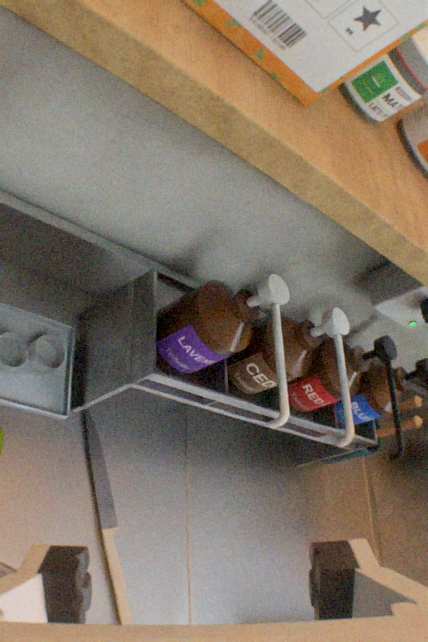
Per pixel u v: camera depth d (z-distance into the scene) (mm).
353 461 1034
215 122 265
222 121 264
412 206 372
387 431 892
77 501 634
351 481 1009
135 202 630
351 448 849
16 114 513
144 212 645
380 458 1051
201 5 260
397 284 720
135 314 639
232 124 266
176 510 725
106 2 217
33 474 609
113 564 628
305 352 658
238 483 817
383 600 132
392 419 1058
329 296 818
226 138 274
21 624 107
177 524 718
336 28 268
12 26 433
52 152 558
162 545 691
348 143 334
